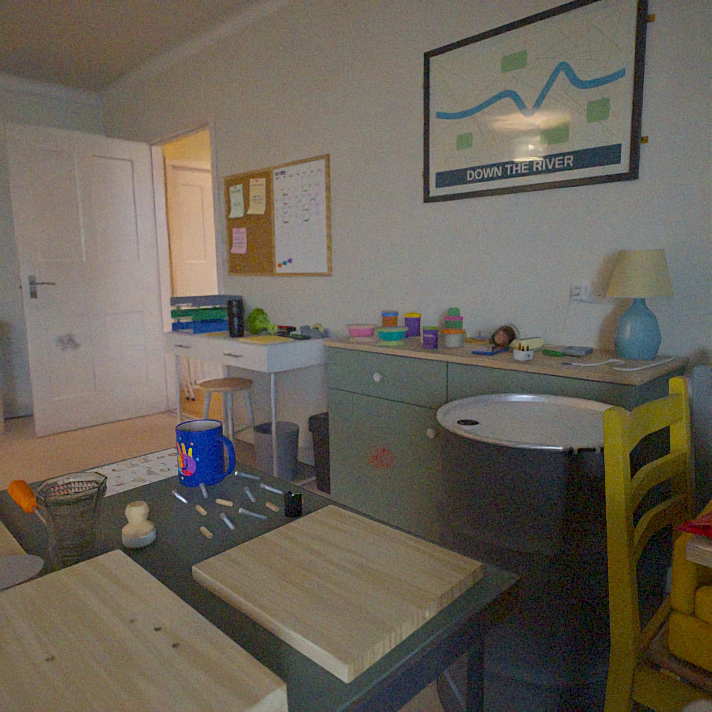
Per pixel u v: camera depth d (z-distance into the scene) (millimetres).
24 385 4331
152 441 3640
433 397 1949
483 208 2223
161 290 4302
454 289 2364
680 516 1151
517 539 1177
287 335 2905
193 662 491
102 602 582
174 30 3344
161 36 3427
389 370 2079
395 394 2072
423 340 2034
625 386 1491
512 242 2153
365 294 2729
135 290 4124
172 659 495
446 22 2244
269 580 651
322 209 2852
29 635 531
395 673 527
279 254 3139
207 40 3398
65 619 555
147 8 3058
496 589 661
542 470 1140
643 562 1663
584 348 1905
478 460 1208
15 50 3609
